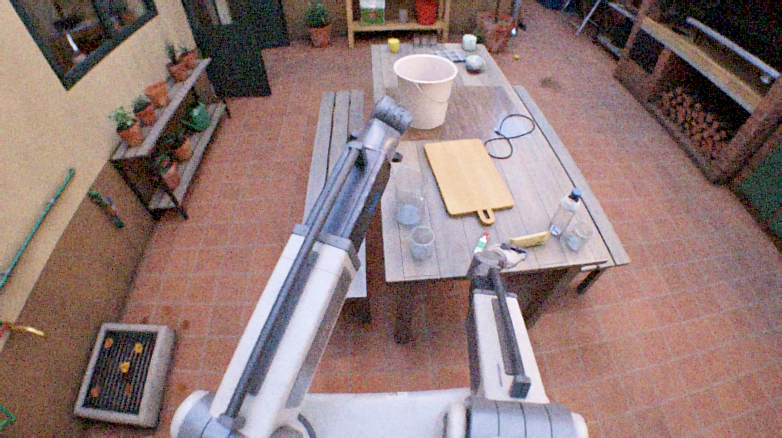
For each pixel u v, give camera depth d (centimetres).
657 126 291.6
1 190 100.1
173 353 157.8
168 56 211.1
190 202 228.1
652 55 286.1
